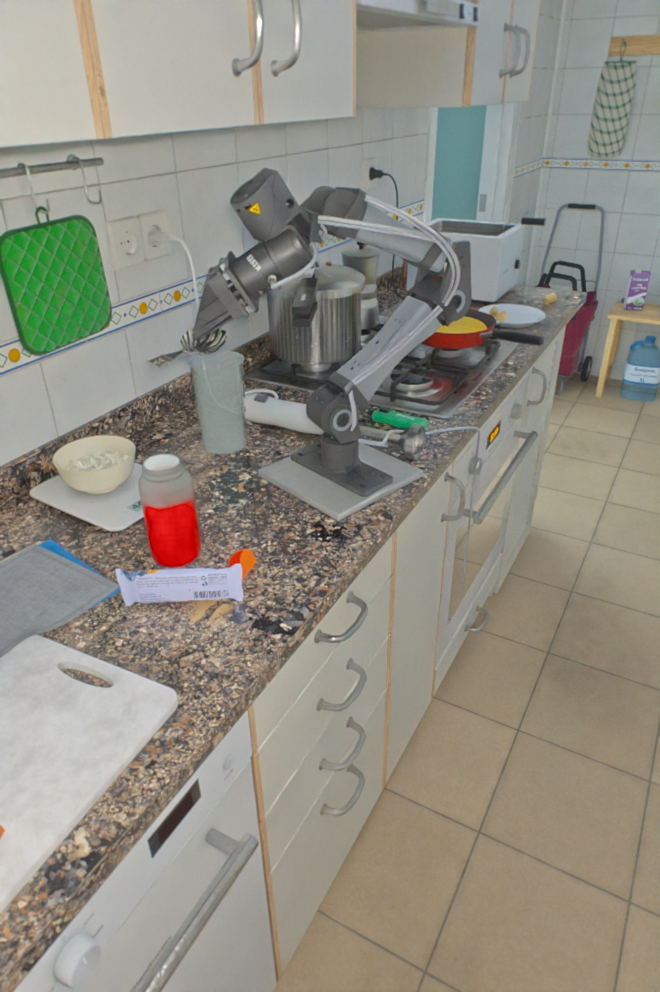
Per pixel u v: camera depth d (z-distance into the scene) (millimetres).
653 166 3379
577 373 4036
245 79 910
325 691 1074
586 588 2318
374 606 1184
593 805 1621
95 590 919
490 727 1822
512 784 1673
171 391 1418
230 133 1405
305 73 1024
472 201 3589
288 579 940
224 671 793
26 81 642
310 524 1057
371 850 1533
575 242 3713
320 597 906
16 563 975
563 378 3683
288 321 1482
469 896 1443
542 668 2003
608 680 1960
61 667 798
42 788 651
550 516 2706
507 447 1850
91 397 1246
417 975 1317
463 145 3483
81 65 689
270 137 1524
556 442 3264
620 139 3330
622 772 1698
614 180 3489
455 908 1423
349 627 999
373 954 1350
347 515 1072
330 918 1409
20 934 548
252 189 877
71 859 601
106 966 702
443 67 1617
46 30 647
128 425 1331
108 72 719
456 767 1717
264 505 1107
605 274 3715
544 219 2011
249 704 781
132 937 734
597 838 1550
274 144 1543
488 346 1639
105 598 907
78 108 698
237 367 1605
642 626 2152
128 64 739
